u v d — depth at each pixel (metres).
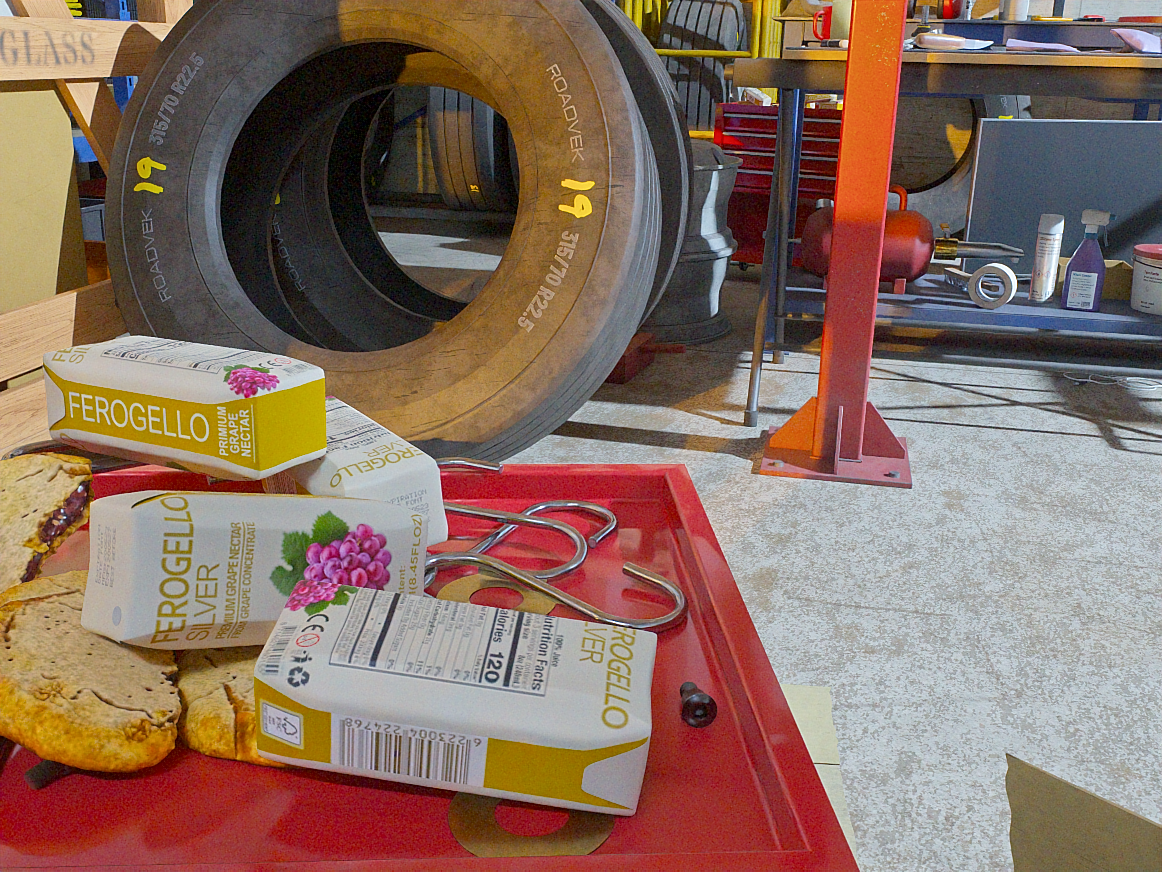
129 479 0.509
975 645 1.696
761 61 2.426
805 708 1.460
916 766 1.405
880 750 1.435
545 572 0.441
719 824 0.308
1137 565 1.977
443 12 2.047
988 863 1.239
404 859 0.271
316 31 2.105
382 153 5.713
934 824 1.299
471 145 4.829
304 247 2.600
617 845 0.299
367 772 0.303
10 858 0.290
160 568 0.328
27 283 2.094
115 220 2.135
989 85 2.337
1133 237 4.163
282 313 2.331
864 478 2.318
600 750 0.292
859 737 1.462
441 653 0.300
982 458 2.486
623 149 1.964
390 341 2.621
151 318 2.098
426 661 0.297
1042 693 1.572
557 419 2.159
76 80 2.137
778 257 2.867
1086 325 3.098
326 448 0.428
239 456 0.396
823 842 0.280
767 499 2.231
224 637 0.345
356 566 0.370
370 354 2.045
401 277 2.845
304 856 0.293
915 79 2.362
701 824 0.308
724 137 4.201
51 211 2.141
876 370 3.158
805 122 4.010
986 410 2.823
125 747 0.313
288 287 2.632
